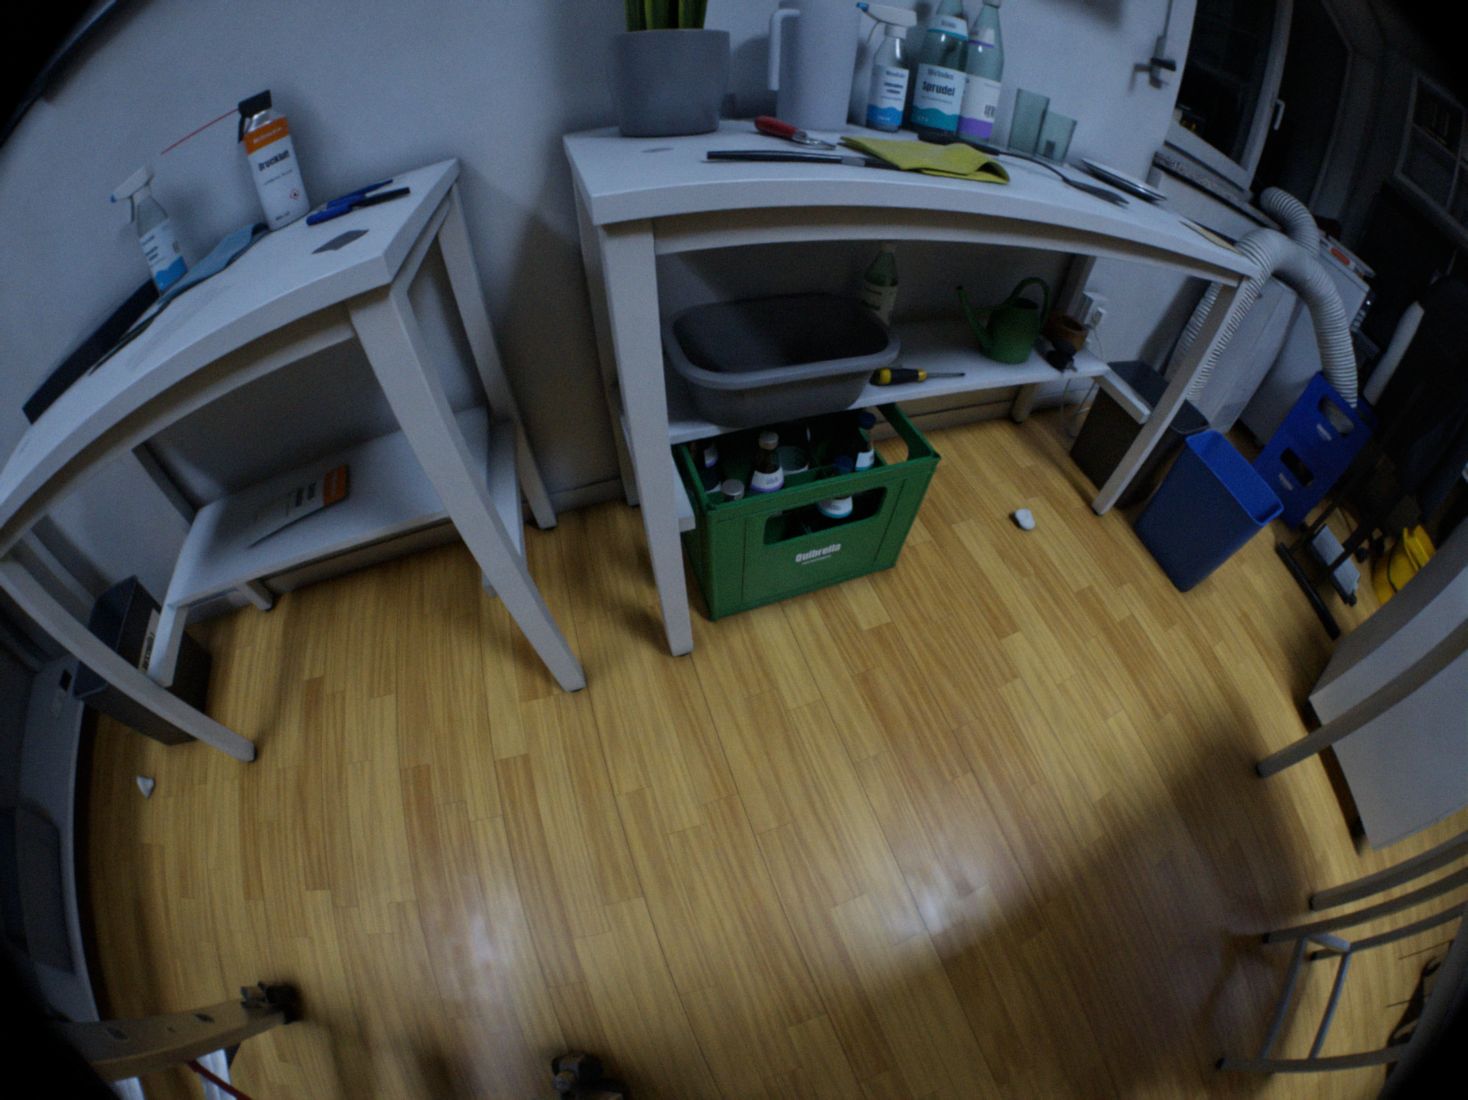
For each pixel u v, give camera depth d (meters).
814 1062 0.513
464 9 0.348
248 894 0.533
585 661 0.921
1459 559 0.349
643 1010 0.561
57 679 0.505
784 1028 0.551
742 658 0.939
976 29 0.494
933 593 1.038
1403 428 0.816
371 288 0.276
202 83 0.204
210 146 0.290
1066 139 0.738
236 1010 0.291
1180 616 1.008
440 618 0.955
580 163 0.386
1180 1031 0.430
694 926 0.652
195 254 0.392
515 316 0.757
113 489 0.524
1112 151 0.770
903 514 0.916
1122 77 0.606
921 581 1.056
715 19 0.474
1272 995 0.395
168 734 0.627
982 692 0.903
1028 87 0.634
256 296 0.250
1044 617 1.006
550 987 0.568
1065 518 1.187
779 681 0.914
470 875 0.665
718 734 0.850
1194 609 1.021
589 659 0.924
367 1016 0.463
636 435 0.509
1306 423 1.070
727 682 0.909
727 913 0.667
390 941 0.564
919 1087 0.471
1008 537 1.139
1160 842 0.690
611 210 0.317
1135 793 0.759
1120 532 1.168
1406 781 0.418
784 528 1.001
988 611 1.014
